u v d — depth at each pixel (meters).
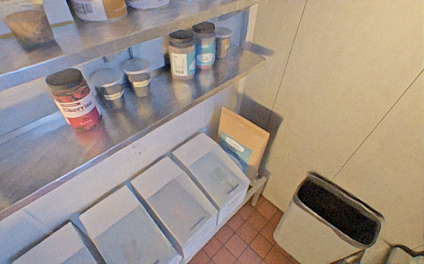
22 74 0.493
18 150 0.784
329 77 1.188
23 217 1.040
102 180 1.287
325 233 1.400
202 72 1.165
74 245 1.132
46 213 1.127
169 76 1.131
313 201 1.690
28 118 0.827
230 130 1.600
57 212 1.176
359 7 0.948
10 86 0.490
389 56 0.959
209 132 1.901
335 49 1.098
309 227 1.486
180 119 1.504
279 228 1.825
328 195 1.560
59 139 0.824
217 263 1.843
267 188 2.154
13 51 0.536
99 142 0.819
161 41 1.058
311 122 1.413
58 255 1.099
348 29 1.017
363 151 1.263
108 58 0.888
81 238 1.180
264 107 1.639
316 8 1.066
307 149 1.549
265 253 1.905
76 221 1.319
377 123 1.133
